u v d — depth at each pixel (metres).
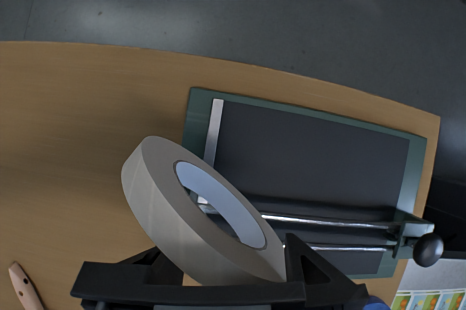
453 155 1.410
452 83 1.356
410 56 1.304
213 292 0.085
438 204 0.917
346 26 1.249
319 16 1.229
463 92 1.374
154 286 0.088
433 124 0.361
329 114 0.322
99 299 0.085
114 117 0.313
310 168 0.325
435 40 1.313
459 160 1.421
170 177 0.139
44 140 0.306
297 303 0.081
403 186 0.346
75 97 0.305
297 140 0.320
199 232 0.113
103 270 0.094
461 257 0.479
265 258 0.146
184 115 0.322
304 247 0.128
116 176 0.322
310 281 0.127
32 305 0.298
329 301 0.100
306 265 0.125
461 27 1.326
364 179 0.335
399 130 0.337
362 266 0.351
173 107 0.320
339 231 0.340
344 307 0.101
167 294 0.085
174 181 0.139
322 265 0.117
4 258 0.315
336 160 0.328
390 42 1.283
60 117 0.305
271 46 1.224
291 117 0.316
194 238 0.110
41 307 0.312
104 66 0.305
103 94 0.309
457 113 1.382
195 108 0.305
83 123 0.310
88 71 0.303
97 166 0.318
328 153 0.326
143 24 1.151
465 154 1.424
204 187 0.209
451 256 0.486
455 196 0.833
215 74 0.320
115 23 1.135
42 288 0.326
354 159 0.330
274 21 1.211
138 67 0.310
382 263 0.357
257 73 0.325
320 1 1.220
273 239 0.191
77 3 1.097
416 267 0.533
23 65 0.291
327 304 0.099
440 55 1.327
